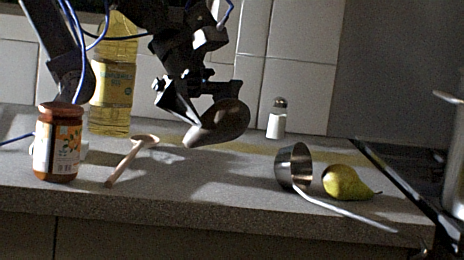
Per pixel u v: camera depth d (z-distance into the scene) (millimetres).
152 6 1706
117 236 1612
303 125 2207
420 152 2187
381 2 2175
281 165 1705
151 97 2158
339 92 2205
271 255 1647
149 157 1825
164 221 1574
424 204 1735
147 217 1570
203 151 1927
